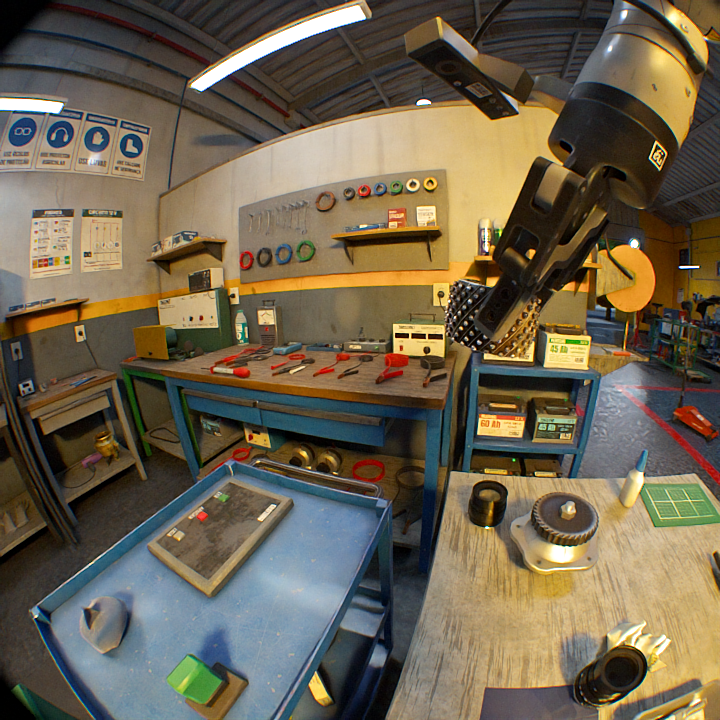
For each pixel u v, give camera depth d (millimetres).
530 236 138
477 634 223
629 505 358
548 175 94
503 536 369
